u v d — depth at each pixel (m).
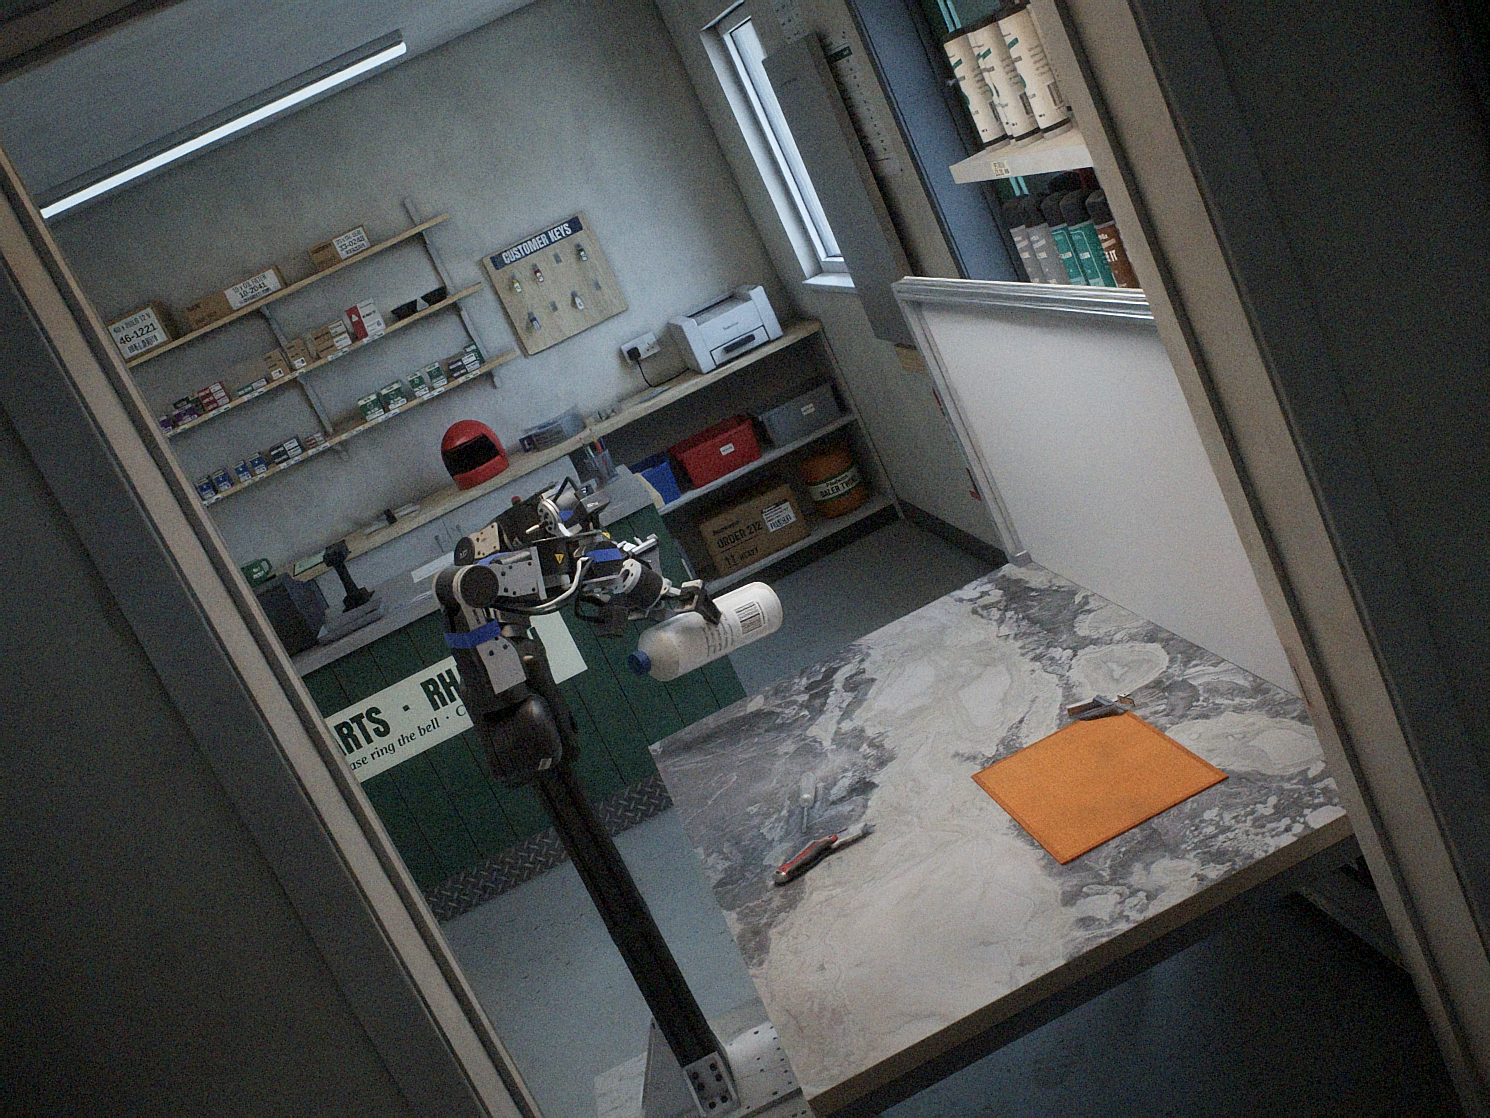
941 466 5.886
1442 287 1.530
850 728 2.806
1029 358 2.614
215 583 1.461
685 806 2.806
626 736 5.018
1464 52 1.429
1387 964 2.879
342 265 6.489
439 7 5.571
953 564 6.064
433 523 6.535
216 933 1.427
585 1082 3.767
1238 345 1.541
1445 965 1.781
